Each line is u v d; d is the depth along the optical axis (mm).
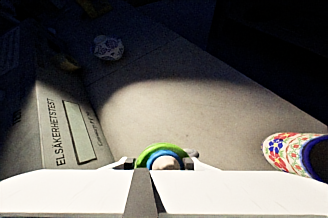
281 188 60
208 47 1397
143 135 270
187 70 310
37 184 62
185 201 50
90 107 336
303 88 965
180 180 67
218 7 1493
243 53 1241
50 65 319
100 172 76
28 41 336
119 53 361
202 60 309
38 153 159
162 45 376
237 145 214
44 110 206
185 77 303
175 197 53
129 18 495
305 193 56
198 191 57
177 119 264
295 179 68
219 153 216
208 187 60
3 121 211
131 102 317
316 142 121
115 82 364
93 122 298
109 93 352
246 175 73
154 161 119
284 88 1003
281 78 1041
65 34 602
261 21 992
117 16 530
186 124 254
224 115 240
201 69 299
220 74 279
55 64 342
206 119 247
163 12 804
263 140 192
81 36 546
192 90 282
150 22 442
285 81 1022
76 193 55
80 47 508
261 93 238
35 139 171
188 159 119
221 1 1455
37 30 404
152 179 68
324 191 56
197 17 828
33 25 406
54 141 182
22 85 245
